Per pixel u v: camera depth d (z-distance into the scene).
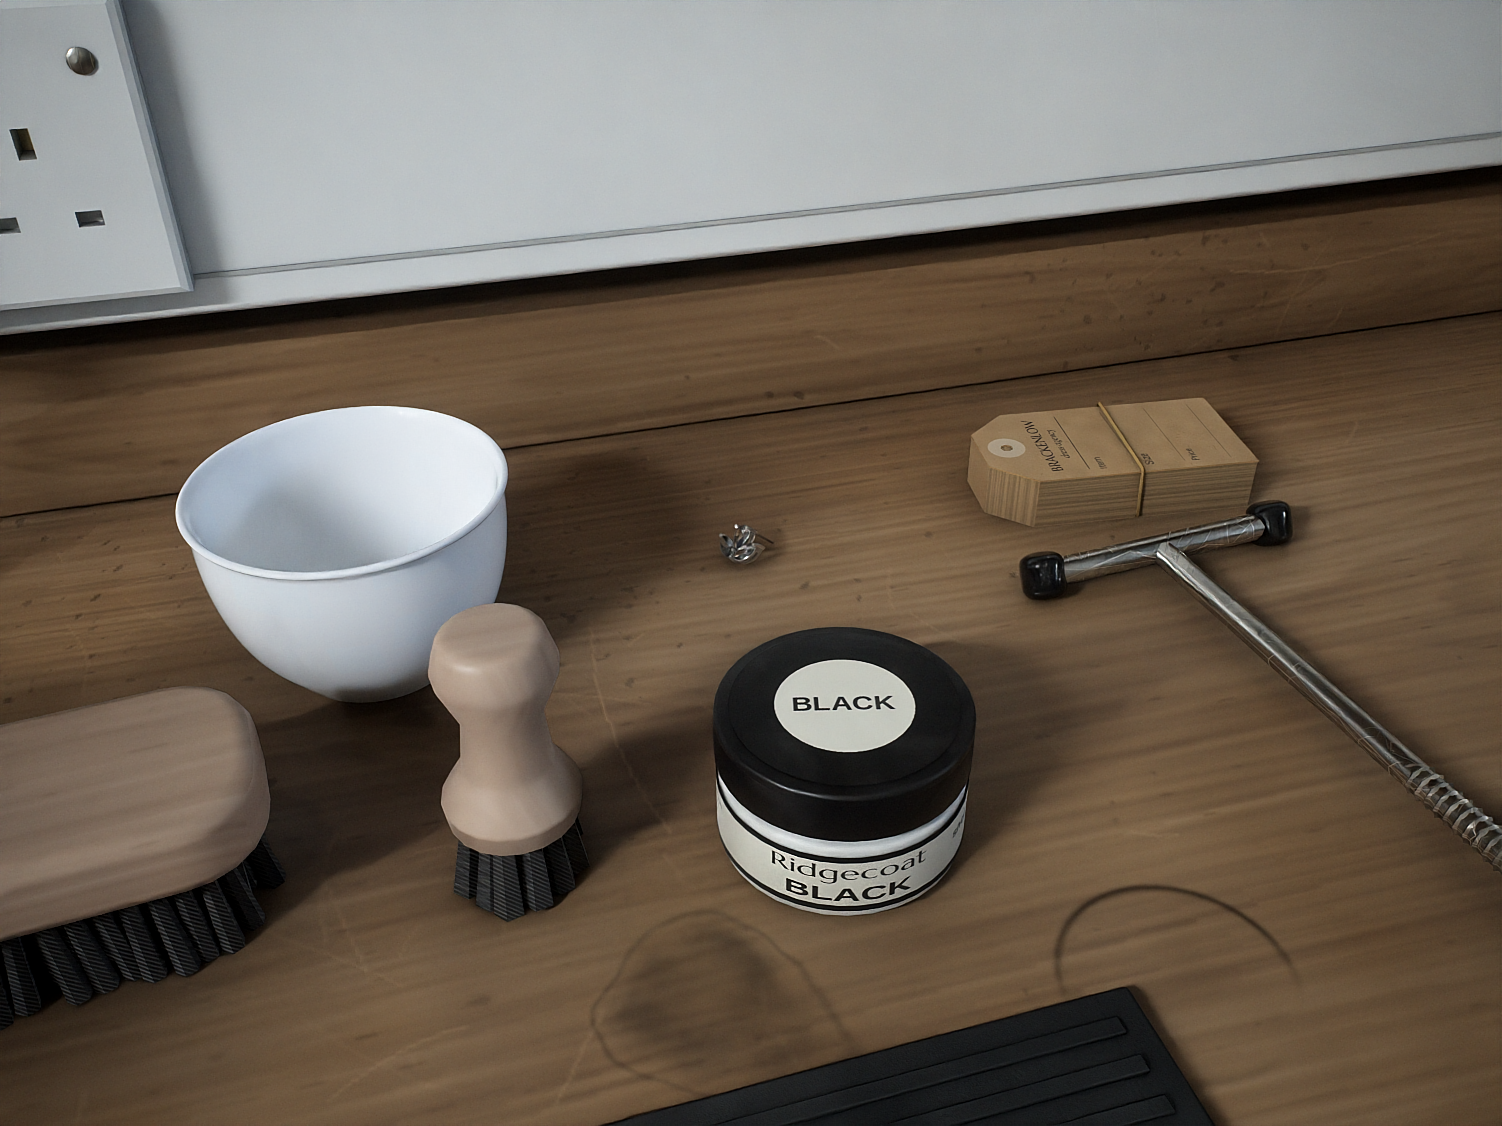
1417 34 0.499
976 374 0.557
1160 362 0.576
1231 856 0.356
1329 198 0.559
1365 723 0.377
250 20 0.399
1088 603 0.443
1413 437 0.525
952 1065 0.301
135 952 0.322
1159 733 0.393
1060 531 0.476
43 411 0.468
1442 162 0.532
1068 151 0.488
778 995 0.322
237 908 0.334
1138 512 0.480
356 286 0.448
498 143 0.435
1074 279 0.545
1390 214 0.567
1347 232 0.566
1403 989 0.323
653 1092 0.302
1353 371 0.568
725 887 0.348
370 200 0.435
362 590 0.360
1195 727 0.395
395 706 0.405
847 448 0.522
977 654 0.422
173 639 0.431
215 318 0.476
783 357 0.530
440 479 0.428
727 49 0.438
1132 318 0.562
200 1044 0.313
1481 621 0.434
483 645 0.308
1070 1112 0.293
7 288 0.412
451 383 0.501
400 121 0.424
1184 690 0.408
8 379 0.460
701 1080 0.304
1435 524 0.478
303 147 0.421
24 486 0.481
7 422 0.467
